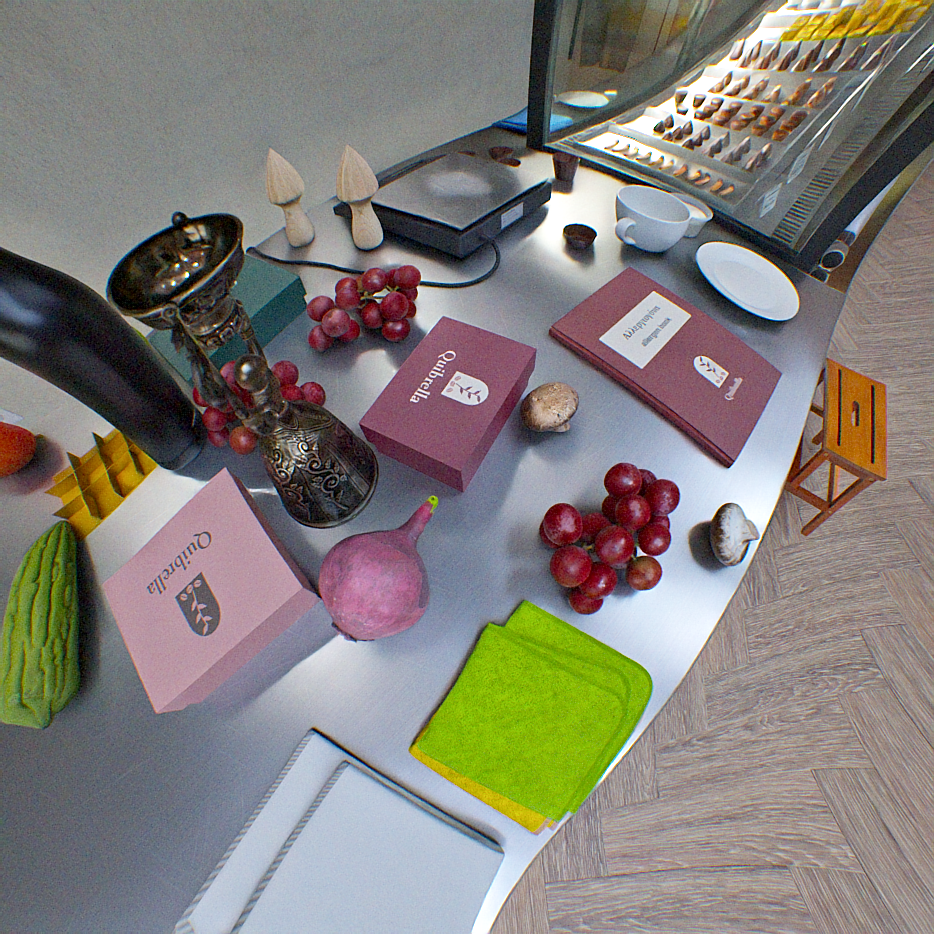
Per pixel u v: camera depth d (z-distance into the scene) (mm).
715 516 301
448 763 242
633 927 792
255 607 262
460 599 310
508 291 441
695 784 909
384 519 338
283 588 268
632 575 282
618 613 301
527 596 310
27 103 780
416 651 295
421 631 301
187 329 136
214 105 943
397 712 275
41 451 383
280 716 271
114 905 223
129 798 243
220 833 232
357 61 1128
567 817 235
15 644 258
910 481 1270
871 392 992
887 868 838
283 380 349
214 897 215
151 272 153
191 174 989
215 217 152
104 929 220
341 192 399
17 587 278
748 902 808
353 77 1147
